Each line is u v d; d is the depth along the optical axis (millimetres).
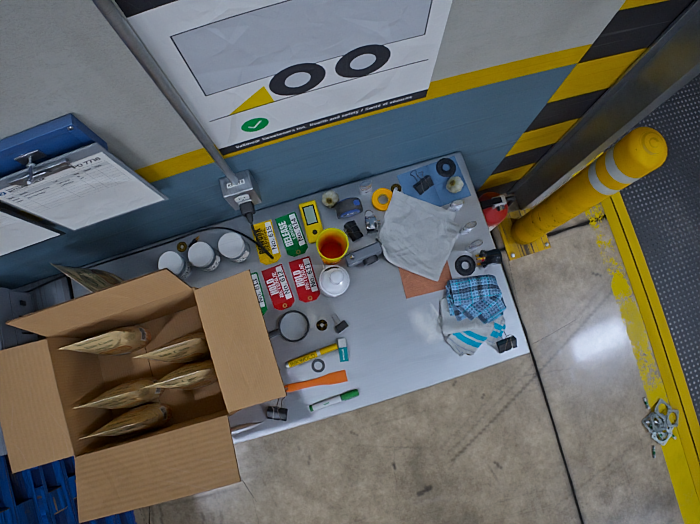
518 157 1698
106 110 713
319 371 1335
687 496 1986
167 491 1008
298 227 1404
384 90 935
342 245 1359
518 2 755
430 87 981
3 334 1200
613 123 1336
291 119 940
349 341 1349
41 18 495
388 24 724
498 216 1888
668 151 2256
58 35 529
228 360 1095
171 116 795
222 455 1036
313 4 630
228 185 1108
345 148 1171
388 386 1327
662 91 1095
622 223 2198
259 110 868
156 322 1362
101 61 603
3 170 734
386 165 1382
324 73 812
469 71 957
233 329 1098
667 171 2239
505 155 1632
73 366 1200
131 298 1072
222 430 1064
